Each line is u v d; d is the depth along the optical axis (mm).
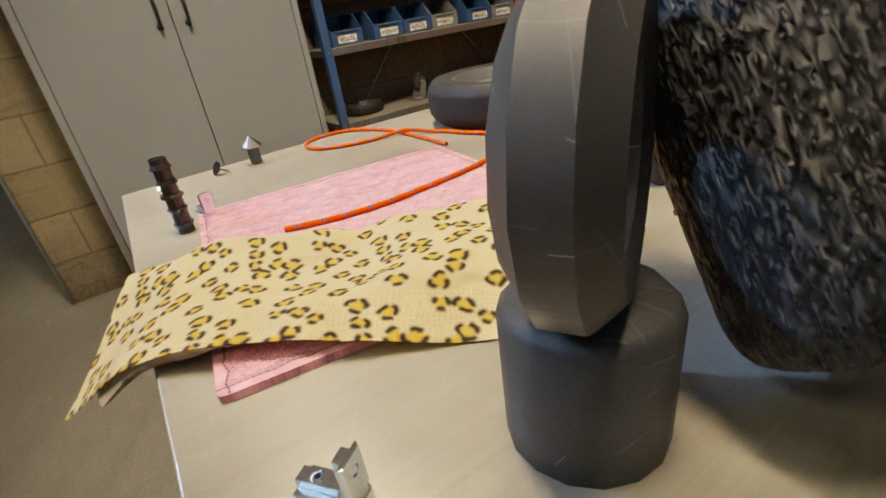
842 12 101
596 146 75
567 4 76
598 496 132
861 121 100
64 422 1387
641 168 131
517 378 131
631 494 131
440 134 534
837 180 102
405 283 222
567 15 74
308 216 351
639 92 121
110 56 1531
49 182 1899
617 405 118
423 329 203
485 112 493
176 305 249
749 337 125
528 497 135
